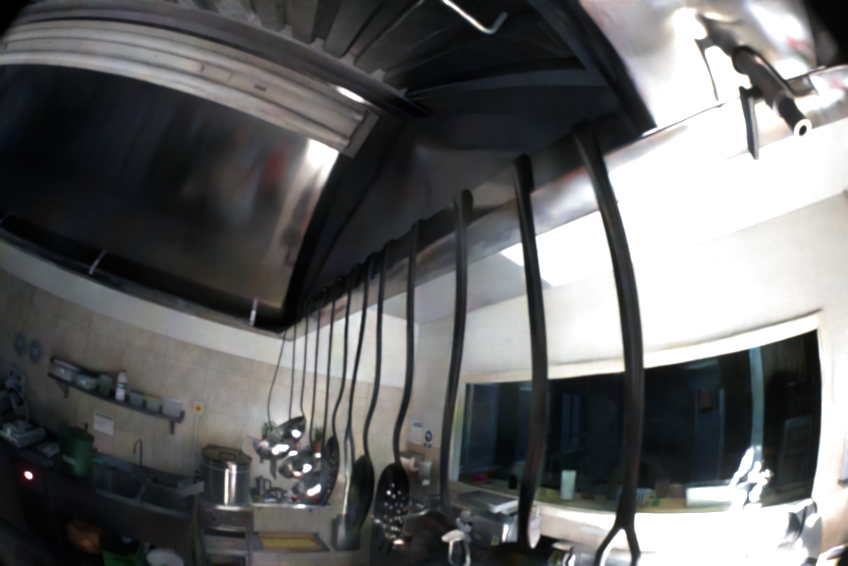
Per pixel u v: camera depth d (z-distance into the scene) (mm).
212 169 606
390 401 3270
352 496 318
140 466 1539
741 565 328
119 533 915
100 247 584
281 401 2573
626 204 1285
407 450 3234
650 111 128
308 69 523
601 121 179
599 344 1890
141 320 1924
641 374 127
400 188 587
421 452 3040
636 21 78
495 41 197
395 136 695
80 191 453
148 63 354
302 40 378
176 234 675
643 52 94
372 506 2810
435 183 477
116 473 1334
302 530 2307
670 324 1490
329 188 743
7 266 884
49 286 1296
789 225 800
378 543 246
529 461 166
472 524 1708
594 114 230
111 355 1673
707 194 1022
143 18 262
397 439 276
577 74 177
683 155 148
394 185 619
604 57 122
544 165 221
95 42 215
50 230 449
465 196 300
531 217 214
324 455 412
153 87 405
